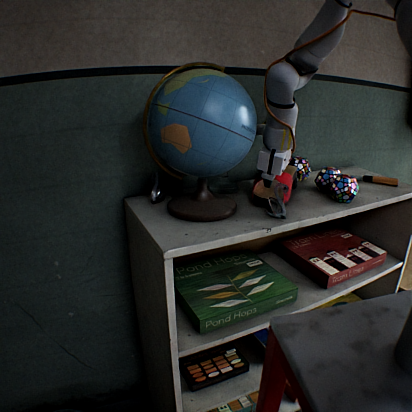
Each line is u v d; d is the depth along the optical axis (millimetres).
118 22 747
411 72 1301
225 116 642
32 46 674
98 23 726
